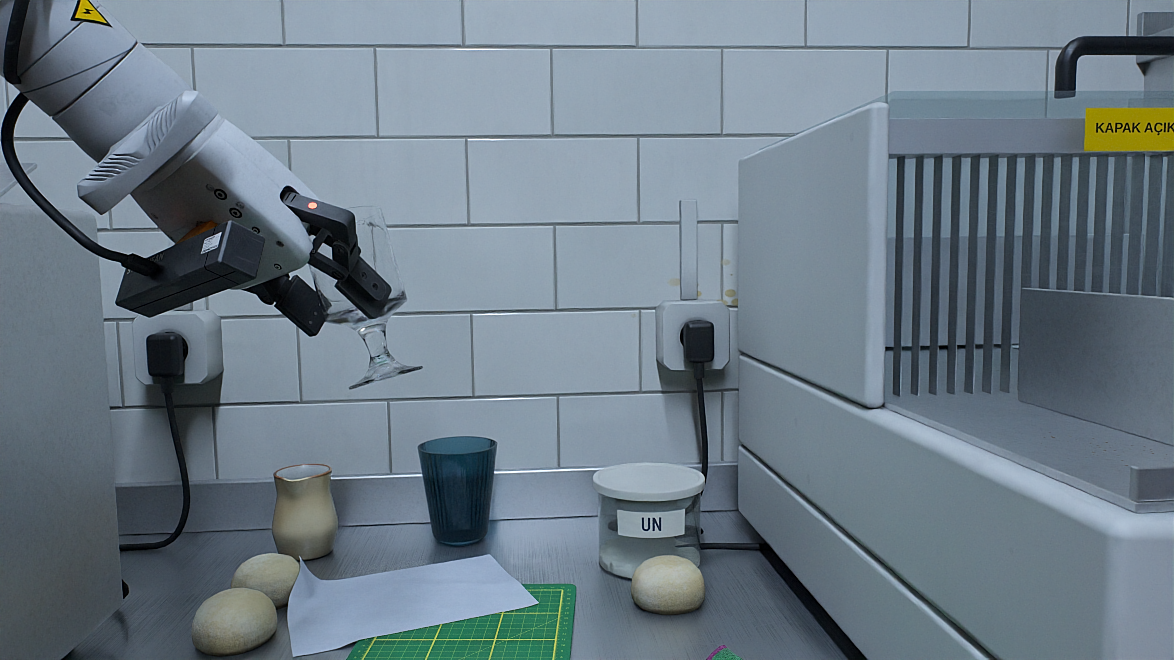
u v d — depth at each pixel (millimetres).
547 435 1008
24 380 580
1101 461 421
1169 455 430
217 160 517
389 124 960
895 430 547
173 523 968
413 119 962
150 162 474
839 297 635
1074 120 594
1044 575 393
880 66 998
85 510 656
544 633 692
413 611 737
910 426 536
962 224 930
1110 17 1015
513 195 978
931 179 922
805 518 723
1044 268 617
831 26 989
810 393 704
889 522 558
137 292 539
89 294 670
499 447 1005
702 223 1000
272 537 951
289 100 948
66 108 488
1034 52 1012
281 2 939
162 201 543
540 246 985
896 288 613
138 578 835
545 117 972
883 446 564
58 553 617
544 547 905
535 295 990
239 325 967
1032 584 402
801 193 714
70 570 633
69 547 632
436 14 952
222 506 971
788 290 755
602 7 966
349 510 983
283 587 755
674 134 987
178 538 953
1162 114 587
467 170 972
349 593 787
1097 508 364
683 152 990
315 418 984
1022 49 1011
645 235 995
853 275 608
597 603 758
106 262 949
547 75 969
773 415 808
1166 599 347
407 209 969
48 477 606
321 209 552
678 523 803
